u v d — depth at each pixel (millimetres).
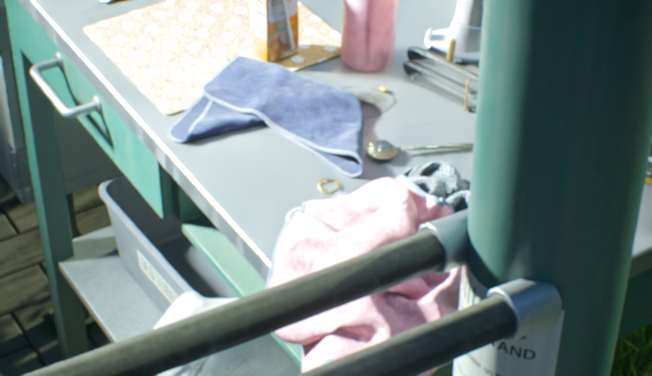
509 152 759
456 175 1400
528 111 736
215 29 1682
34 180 2148
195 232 1654
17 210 2784
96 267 2220
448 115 1547
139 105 1560
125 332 2104
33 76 1785
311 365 1299
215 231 1655
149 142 1530
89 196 2821
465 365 880
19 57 1994
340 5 1731
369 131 1523
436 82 1582
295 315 788
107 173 2361
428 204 1340
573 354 836
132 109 1554
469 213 827
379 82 1597
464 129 1527
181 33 1675
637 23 698
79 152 2304
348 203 1363
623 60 709
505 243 796
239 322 771
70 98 1832
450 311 1282
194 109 1549
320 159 1483
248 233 1387
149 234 2244
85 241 2270
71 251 2234
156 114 1547
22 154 2244
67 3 1737
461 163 1478
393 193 1350
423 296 1296
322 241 1311
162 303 2109
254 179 1455
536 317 791
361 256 817
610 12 689
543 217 772
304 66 1618
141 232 2233
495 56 738
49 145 2098
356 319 1261
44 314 2546
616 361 2281
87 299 2161
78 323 2326
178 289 2005
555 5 691
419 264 825
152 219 2234
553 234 777
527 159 753
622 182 764
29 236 2721
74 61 1670
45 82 1768
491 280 820
